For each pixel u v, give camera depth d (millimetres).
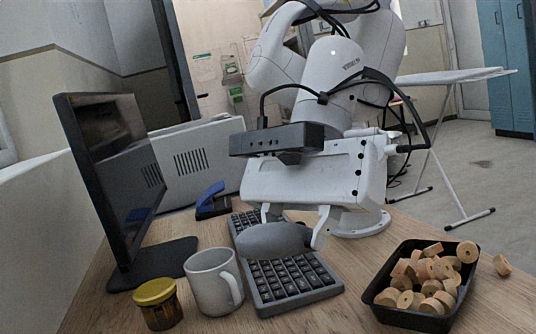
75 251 818
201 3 4020
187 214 1101
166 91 2621
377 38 593
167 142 1186
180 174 1213
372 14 598
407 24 4683
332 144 412
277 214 466
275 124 4459
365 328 461
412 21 4695
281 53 500
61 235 763
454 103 5022
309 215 882
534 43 2995
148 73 2568
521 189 2406
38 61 1046
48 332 581
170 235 957
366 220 718
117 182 604
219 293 545
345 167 385
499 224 2041
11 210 578
